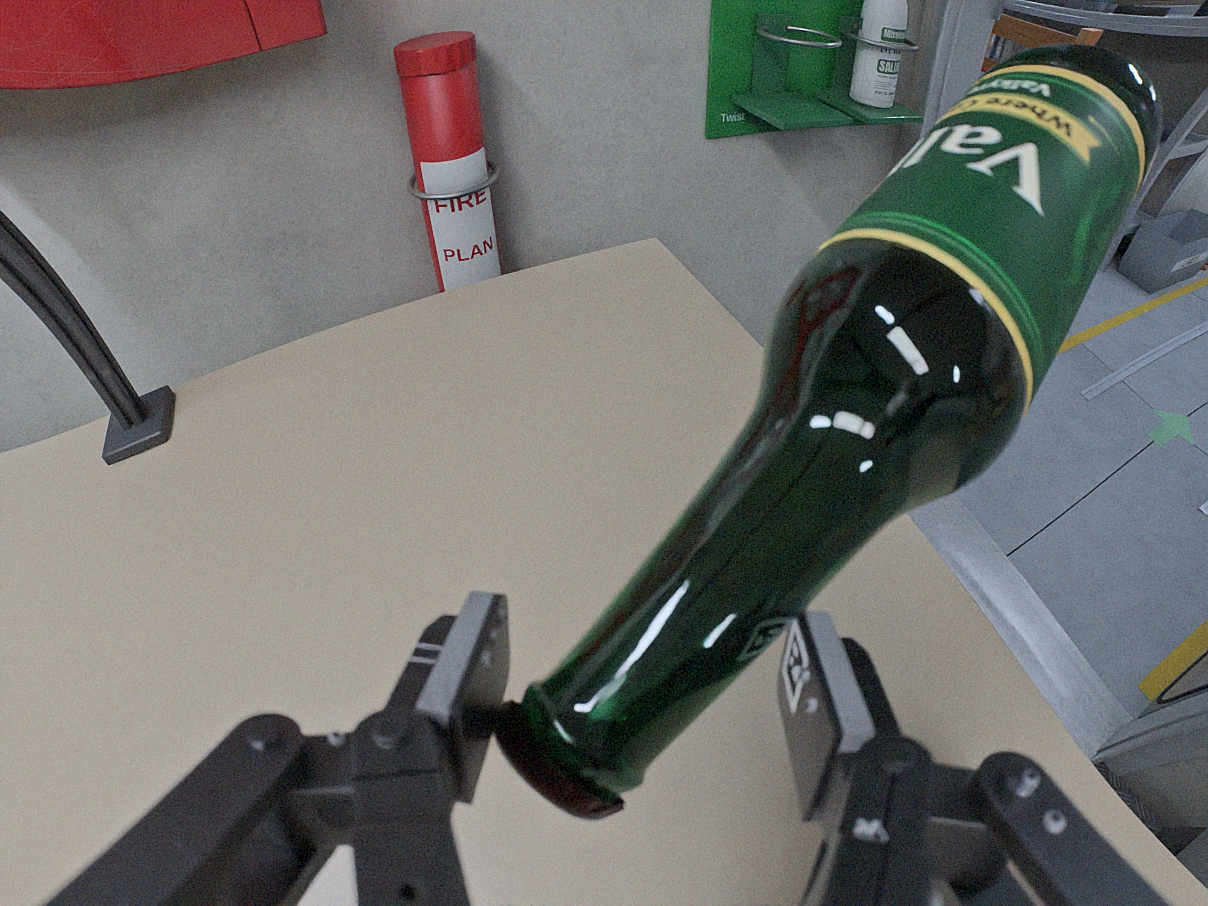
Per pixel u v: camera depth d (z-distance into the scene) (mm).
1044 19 2178
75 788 246
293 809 74
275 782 69
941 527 1325
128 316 657
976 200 112
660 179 898
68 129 502
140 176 559
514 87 707
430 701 90
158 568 335
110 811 240
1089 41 1347
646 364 452
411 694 96
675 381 440
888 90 804
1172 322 1923
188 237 637
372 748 77
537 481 383
